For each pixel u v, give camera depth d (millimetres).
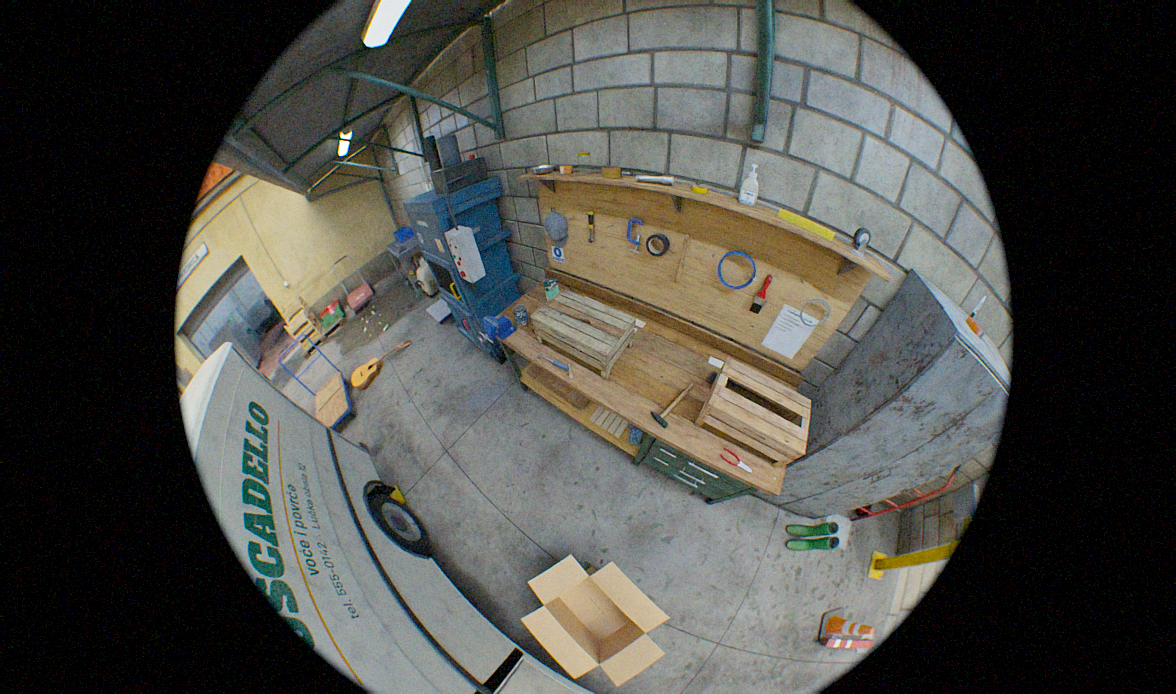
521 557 1212
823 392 934
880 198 398
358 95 708
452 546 1202
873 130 272
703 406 1008
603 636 797
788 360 1070
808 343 936
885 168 318
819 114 386
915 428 345
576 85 806
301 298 2473
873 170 360
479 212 1555
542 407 2088
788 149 552
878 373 532
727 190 821
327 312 2957
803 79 333
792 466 921
